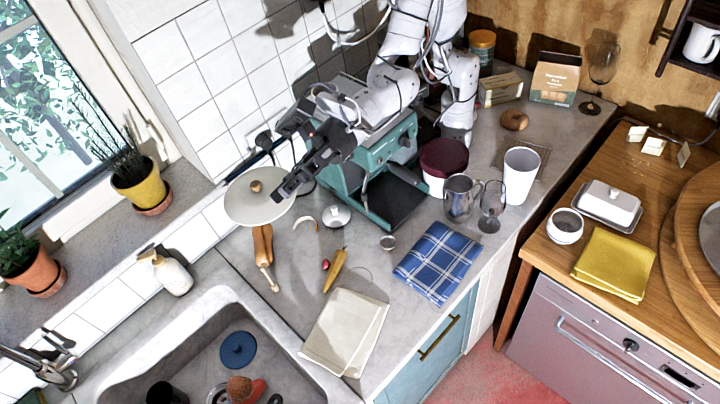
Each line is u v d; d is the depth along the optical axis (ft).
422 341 3.097
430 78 4.426
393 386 3.746
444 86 4.581
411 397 4.619
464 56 3.380
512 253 4.511
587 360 4.025
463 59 3.368
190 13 2.692
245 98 3.360
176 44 2.729
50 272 3.012
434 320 3.160
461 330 4.714
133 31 2.499
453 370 5.676
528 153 3.483
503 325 5.064
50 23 2.533
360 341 3.109
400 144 3.191
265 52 3.278
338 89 3.493
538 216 4.563
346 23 3.739
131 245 3.285
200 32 2.809
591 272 3.210
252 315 3.604
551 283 3.638
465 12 2.935
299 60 3.567
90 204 3.350
